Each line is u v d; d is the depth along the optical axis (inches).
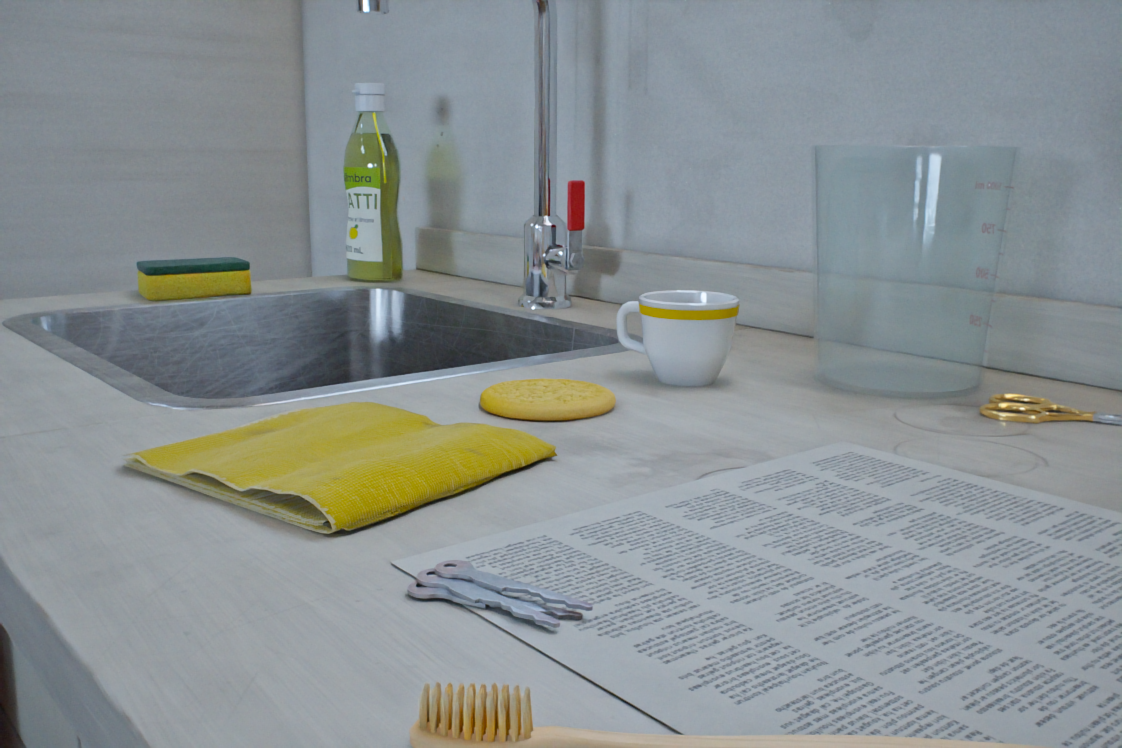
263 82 55.83
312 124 57.07
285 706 10.86
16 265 49.76
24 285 50.11
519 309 37.61
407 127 49.77
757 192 34.08
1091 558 14.92
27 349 29.54
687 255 36.79
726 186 35.06
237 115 55.23
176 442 19.44
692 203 36.32
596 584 13.88
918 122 29.40
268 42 55.67
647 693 11.12
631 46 37.71
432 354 40.11
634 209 38.57
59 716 19.49
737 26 33.91
